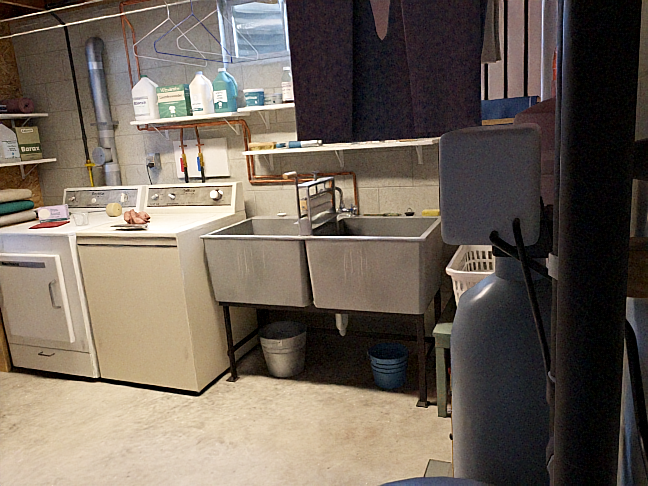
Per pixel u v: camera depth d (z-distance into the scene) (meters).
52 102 3.806
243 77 3.197
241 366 3.211
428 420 2.485
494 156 0.743
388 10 1.570
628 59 0.153
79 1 3.646
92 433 2.594
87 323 3.058
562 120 0.166
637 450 0.792
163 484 2.171
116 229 2.895
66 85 3.722
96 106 3.527
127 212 3.018
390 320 3.201
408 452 2.257
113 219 3.291
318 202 2.716
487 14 1.488
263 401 2.775
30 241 3.052
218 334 3.033
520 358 0.807
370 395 2.753
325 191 2.824
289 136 3.173
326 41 1.457
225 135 3.336
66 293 3.039
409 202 2.990
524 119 1.110
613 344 0.171
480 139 0.745
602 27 0.151
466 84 1.340
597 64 0.154
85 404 2.889
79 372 3.152
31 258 3.032
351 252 2.514
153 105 3.285
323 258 2.579
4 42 3.757
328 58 1.464
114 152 3.621
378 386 2.840
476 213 0.770
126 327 2.950
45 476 2.284
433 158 2.883
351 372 3.024
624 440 0.915
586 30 0.154
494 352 0.826
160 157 3.562
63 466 2.345
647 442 0.631
